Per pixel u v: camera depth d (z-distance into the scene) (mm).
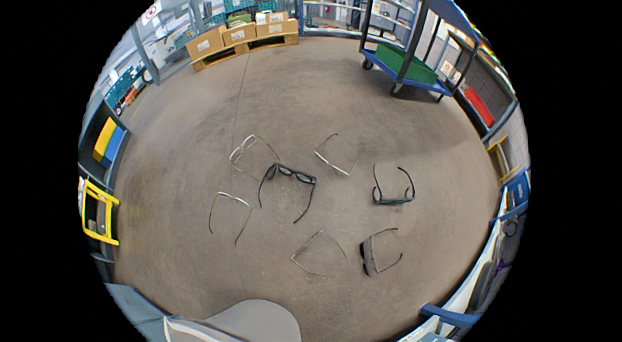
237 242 374
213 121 585
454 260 284
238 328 111
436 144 527
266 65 819
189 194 434
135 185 444
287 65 801
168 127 612
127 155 564
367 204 419
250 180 457
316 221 403
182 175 468
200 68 953
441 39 624
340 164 477
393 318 237
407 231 374
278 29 879
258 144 515
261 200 429
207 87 756
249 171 470
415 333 115
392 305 266
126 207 377
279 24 826
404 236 368
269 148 507
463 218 357
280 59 861
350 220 401
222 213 410
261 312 194
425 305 219
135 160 527
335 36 1312
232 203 424
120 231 293
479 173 452
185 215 400
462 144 547
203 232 380
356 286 315
